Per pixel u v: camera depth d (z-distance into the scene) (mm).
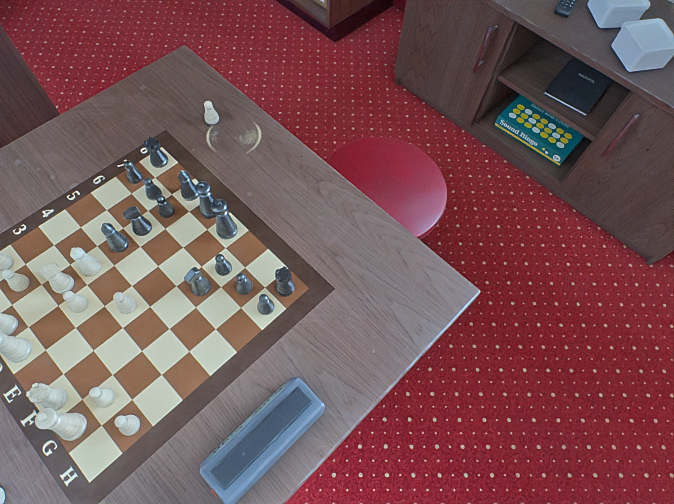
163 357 713
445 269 799
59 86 1920
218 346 724
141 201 838
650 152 1365
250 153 897
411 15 1681
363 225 833
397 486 1294
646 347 1504
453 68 1694
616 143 1423
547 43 1695
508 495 1294
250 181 867
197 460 650
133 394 687
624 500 1299
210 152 894
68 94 1902
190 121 927
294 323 745
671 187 1385
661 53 1237
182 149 895
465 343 1487
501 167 1814
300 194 858
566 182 1650
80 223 813
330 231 825
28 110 1295
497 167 1813
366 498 1278
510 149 1767
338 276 786
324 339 735
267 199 850
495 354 1475
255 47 2067
